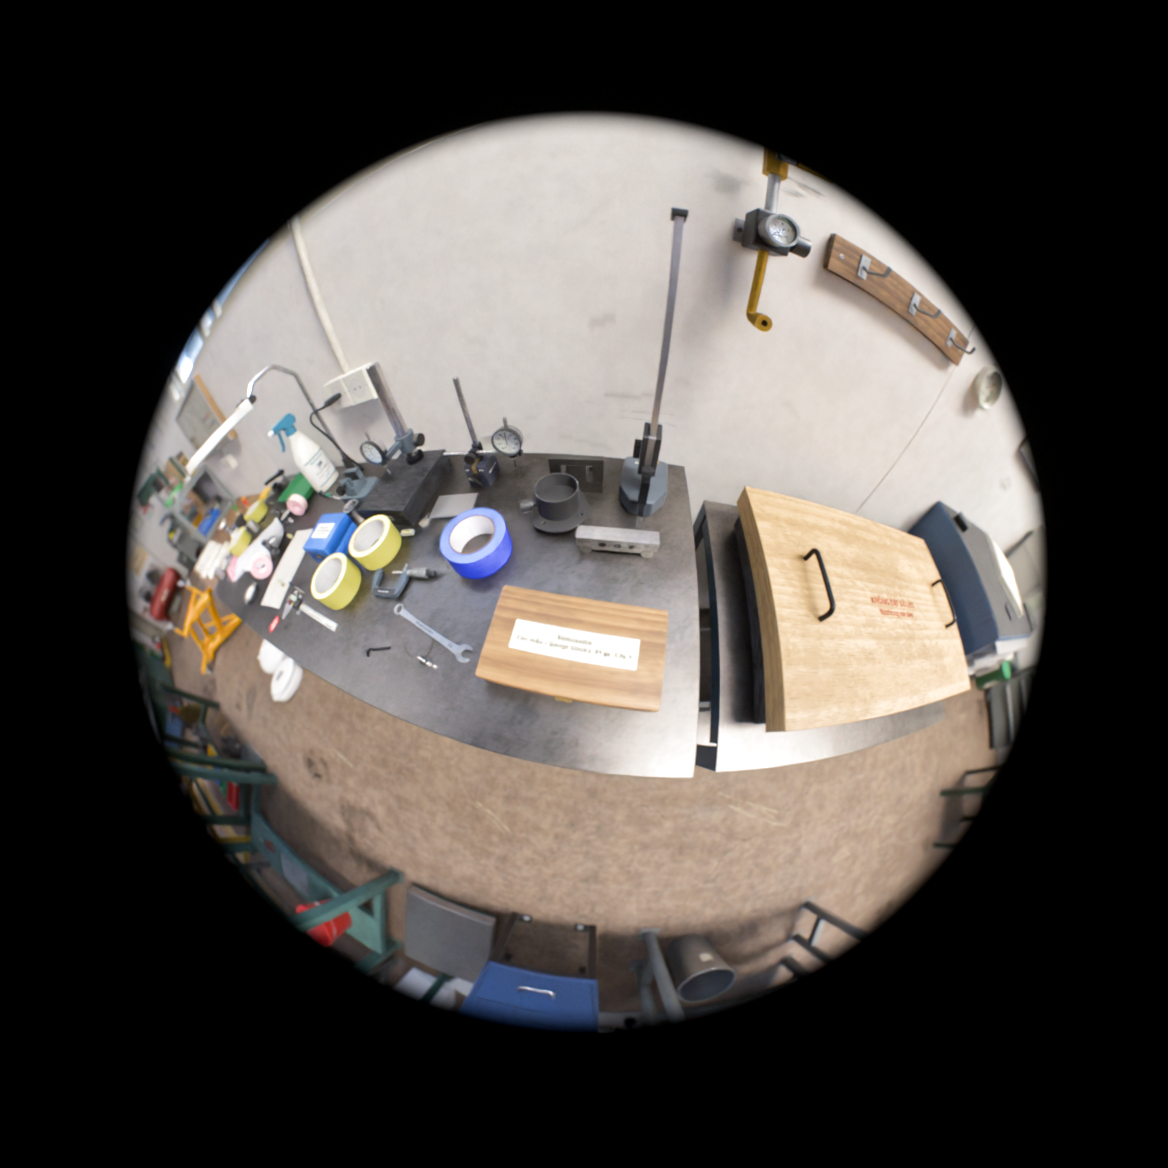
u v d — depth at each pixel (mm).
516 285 293
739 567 498
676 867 691
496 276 276
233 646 1097
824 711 254
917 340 149
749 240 150
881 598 331
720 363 367
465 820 808
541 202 164
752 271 212
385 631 387
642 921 545
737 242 178
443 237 198
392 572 447
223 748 540
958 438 223
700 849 726
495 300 315
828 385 324
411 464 539
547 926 536
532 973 245
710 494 638
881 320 169
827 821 670
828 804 719
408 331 348
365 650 368
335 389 407
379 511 471
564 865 720
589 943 426
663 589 421
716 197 122
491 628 355
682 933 480
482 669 326
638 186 133
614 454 590
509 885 652
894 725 292
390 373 426
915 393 230
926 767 609
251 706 894
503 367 432
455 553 404
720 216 149
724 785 872
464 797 865
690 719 320
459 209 157
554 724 323
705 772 913
